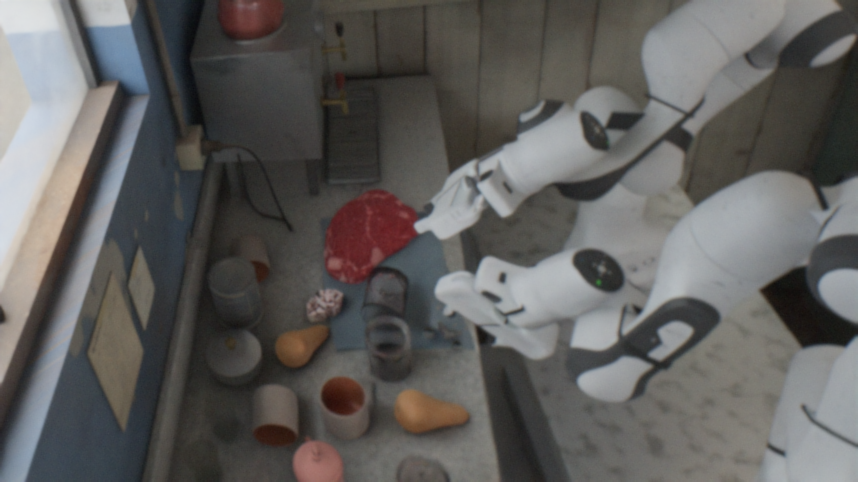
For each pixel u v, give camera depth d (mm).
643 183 1287
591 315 1079
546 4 1860
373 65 2074
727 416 1264
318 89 1693
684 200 1634
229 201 1822
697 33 1108
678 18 1135
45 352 983
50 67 1421
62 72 1422
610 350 999
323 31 1693
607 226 1457
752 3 1084
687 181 2086
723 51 1102
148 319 1317
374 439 1272
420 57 2025
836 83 1819
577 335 1078
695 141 2001
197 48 1605
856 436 825
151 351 1323
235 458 1305
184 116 1651
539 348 1220
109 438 1104
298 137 1646
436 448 1235
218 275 1496
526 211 1716
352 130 1897
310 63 1519
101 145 1292
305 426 1320
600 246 1492
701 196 2106
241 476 1277
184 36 1695
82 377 1021
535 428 1801
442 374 1336
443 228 1196
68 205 1148
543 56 1944
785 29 1120
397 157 1803
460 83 2049
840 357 855
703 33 1104
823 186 1917
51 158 1255
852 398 824
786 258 821
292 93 1575
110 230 1161
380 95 2007
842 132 1824
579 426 1311
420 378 1340
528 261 1608
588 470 1251
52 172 1224
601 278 1038
